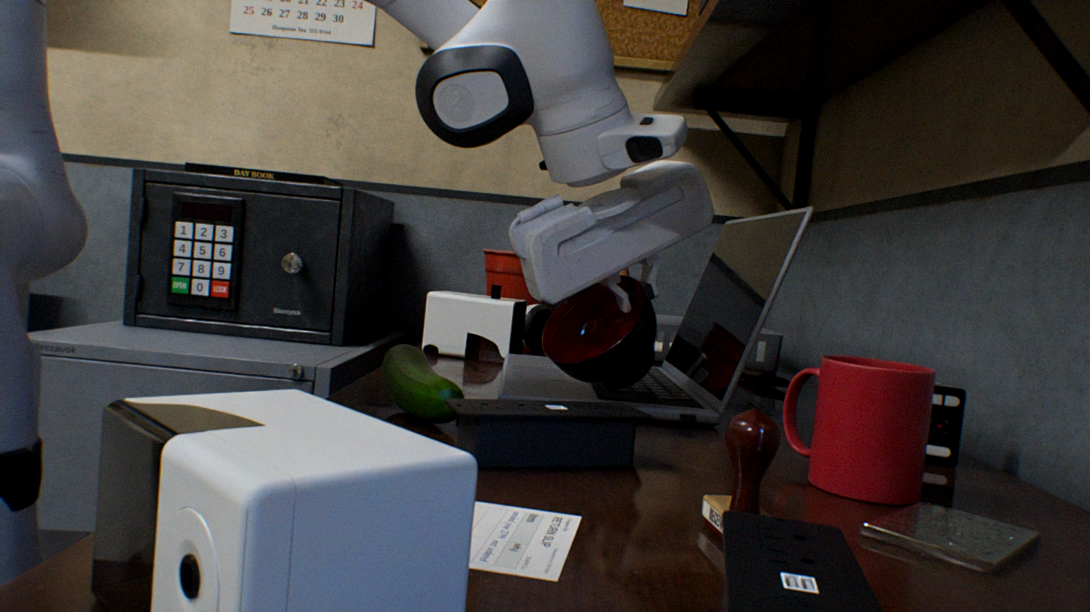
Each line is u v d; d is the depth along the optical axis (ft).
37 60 2.253
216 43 5.442
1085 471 2.079
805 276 4.633
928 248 3.100
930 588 1.359
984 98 2.785
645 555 1.387
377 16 5.416
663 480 1.893
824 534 1.170
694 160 5.441
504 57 2.192
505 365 3.241
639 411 2.036
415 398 2.199
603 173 2.301
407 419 2.292
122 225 5.522
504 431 1.856
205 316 4.430
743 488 1.498
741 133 5.426
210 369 3.706
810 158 4.727
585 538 1.444
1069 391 2.174
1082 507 2.077
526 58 2.204
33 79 2.238
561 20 2.147
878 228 3.616
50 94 5.479
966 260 2.798
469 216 5.484
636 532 1.503
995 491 2.100
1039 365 2.319
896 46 3.406
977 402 2.637
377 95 5.447
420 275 5.512
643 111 5.427
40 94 2.271
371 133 5.462
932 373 1.883
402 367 2.360
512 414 1.846
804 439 2.555
